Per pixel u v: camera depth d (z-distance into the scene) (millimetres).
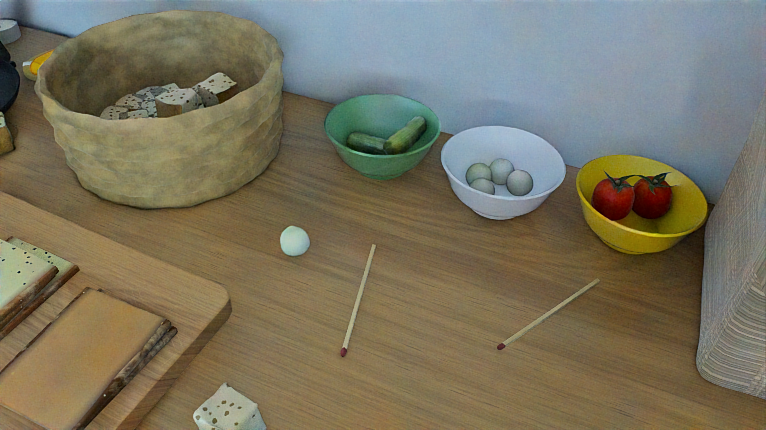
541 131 550
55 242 428
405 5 531
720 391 368
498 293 425
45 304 386
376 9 544
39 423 315
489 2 499
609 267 446
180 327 376
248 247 452
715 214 448
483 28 514
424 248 456
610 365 382
